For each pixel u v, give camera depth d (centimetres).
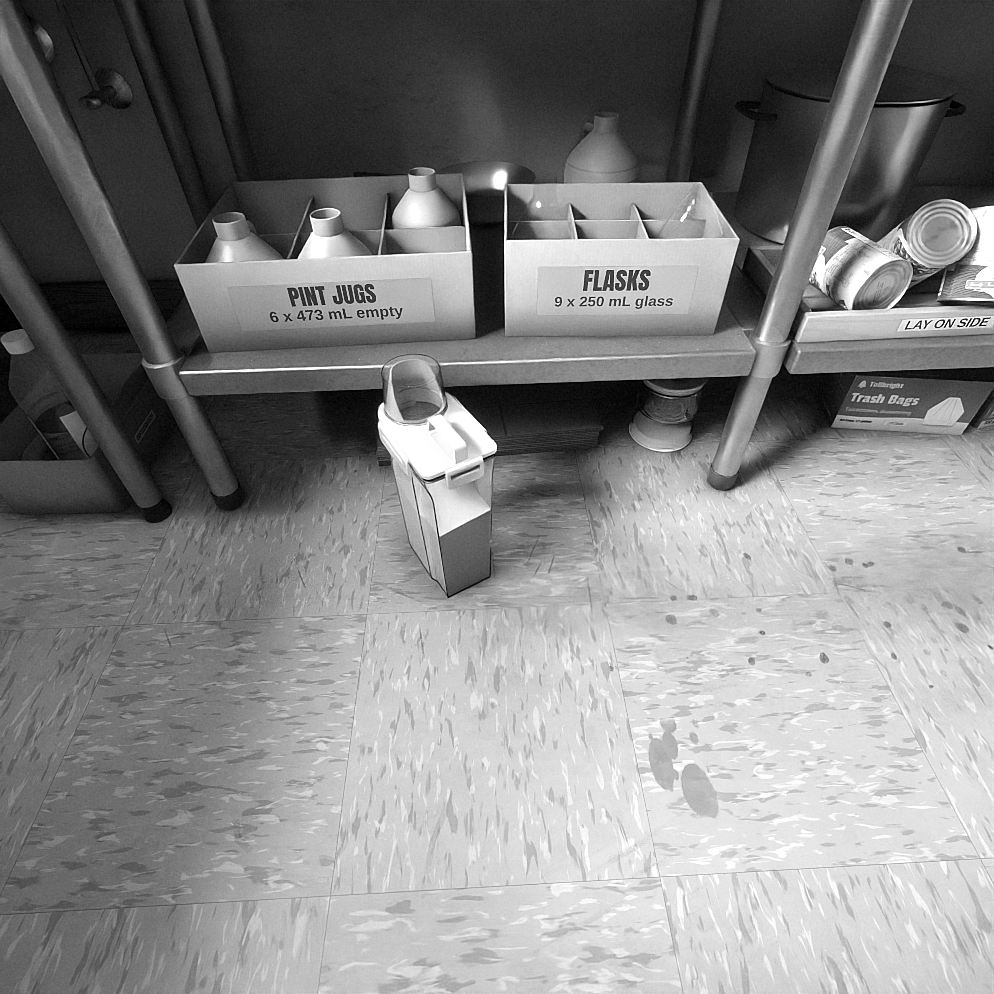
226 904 54.6
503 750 64.1
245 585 79.6
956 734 64.8
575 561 81.9
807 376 111.9
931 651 71.8
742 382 78.5
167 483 93.5
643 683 69.3
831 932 52.7
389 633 74.3
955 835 57.9
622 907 54.1
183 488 92.6
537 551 83.2
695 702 67.6
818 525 86.0
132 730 66.0
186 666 71.4
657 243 66.8
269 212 87.0
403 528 86.4
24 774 62.8
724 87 102.0
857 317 71.4
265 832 58.7
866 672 70.0
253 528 86.7
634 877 55.8
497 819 59.3
